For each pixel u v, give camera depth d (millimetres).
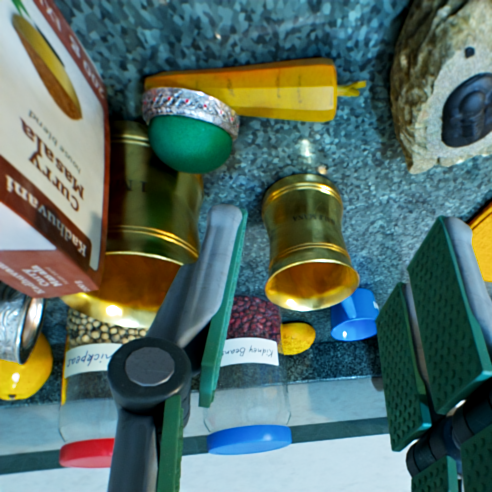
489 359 114
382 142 327
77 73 230
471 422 122
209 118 247
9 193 163
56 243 184
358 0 236
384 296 577
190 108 240
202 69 257
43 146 186
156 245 256
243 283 500
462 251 137
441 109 254
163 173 283
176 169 274
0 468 603
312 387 697
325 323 639
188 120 244
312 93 249
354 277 355
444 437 137
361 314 525
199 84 249
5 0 196
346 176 356
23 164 172
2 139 166
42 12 218
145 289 337
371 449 675
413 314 165
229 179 343
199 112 243
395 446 156
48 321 529
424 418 140
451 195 396
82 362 457
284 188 343
